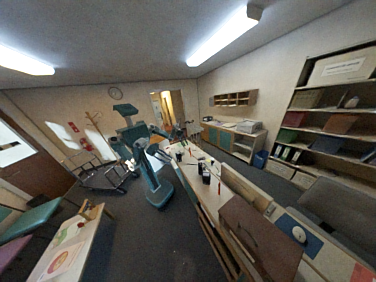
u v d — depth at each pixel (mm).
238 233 379
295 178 1550
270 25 1109
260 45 1597
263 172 1956
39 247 1331
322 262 521
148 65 1703
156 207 1450
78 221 1197
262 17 962
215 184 712
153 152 670
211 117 3322
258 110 1989
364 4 887
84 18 695
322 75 1029
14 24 662
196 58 1560
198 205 916
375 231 589
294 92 1264
